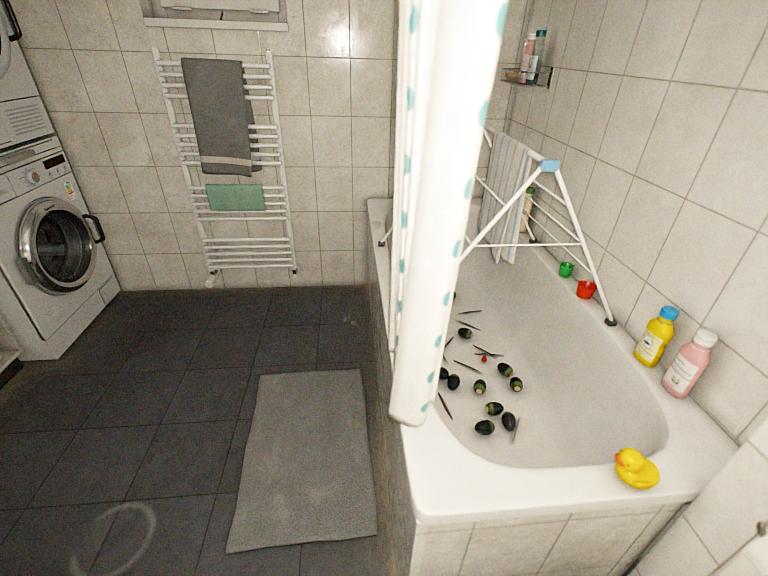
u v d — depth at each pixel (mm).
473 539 773
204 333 1977
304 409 1580
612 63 1205
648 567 879
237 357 1835
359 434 1482
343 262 2322
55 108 1741
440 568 834
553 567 893
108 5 1563
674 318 962
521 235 1748
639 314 1121
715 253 883
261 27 1646
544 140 1629
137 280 2253
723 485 695
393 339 941
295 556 1133
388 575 1100
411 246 569
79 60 1653
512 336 1733
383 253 1555
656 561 855
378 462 1396
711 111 884
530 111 1745
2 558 1107
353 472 1351
